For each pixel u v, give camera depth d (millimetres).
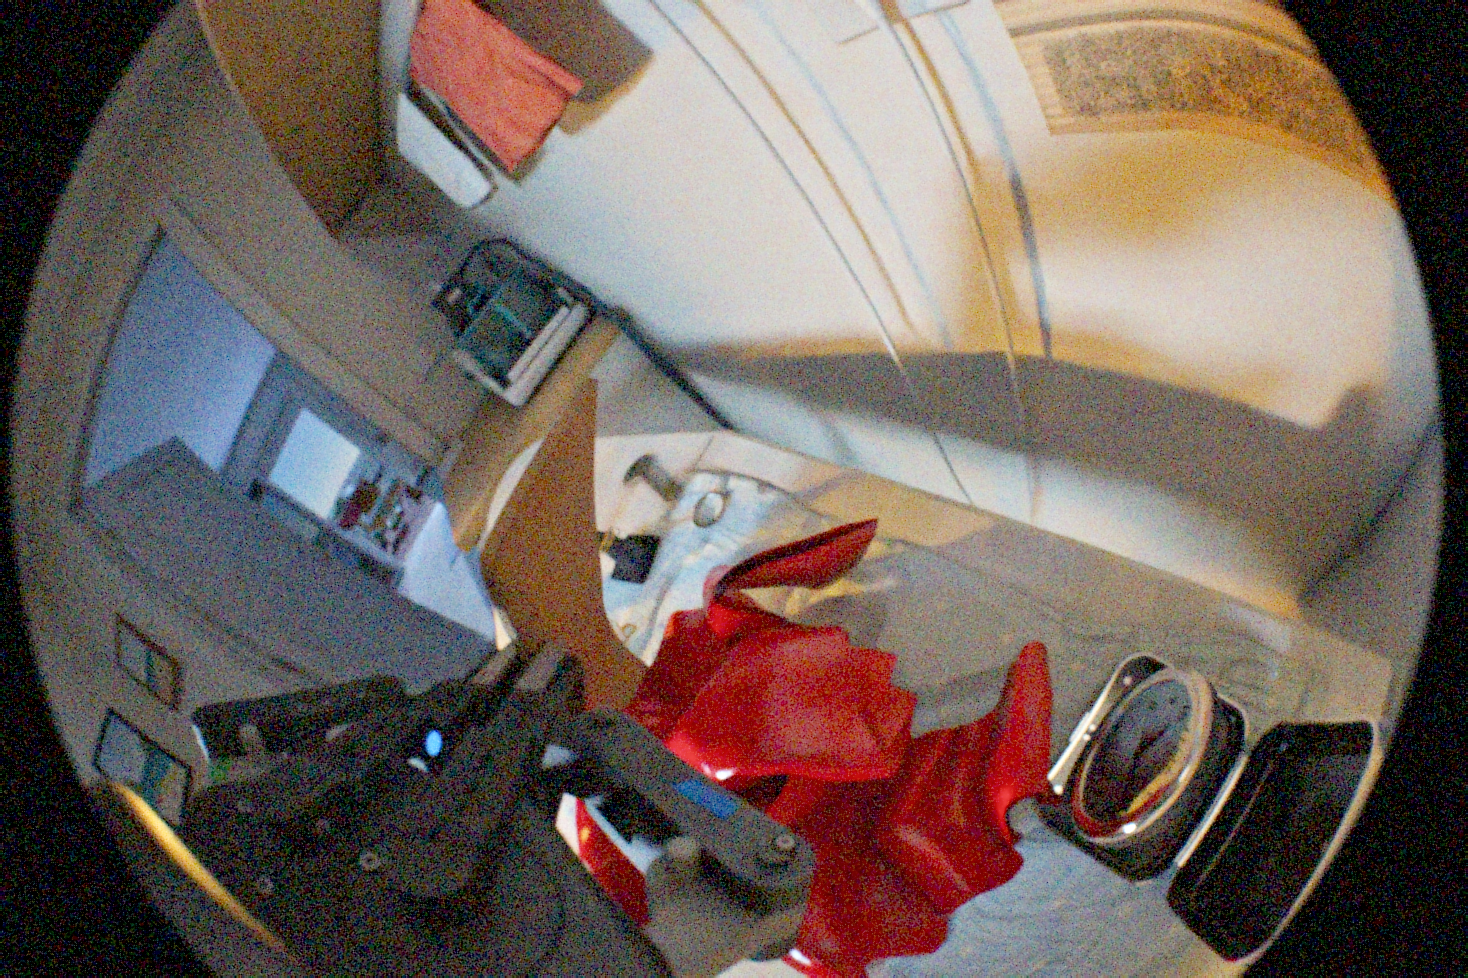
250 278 604
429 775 55
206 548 820
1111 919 58
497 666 102
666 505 352
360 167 563
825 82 203
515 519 91
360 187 638
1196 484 244
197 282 928
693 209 396
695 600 282
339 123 367
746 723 127
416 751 58
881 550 224
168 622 495
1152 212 136
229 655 670
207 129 311
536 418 683
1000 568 180
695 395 744
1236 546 237
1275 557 190
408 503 5778
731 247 421
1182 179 106
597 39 235
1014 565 176
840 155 252
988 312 294
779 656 147
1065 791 103
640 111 299
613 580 342
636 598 316
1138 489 313
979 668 161
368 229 793
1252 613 85
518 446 674
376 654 1328
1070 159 151
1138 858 68
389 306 892
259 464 2964
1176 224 128
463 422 1096
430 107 310
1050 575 163
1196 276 139
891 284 338
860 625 209
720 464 341
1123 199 145
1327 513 110
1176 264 146
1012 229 219
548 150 410
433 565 3510
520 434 689
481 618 2390
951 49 140
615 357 746
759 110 249
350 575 1629
